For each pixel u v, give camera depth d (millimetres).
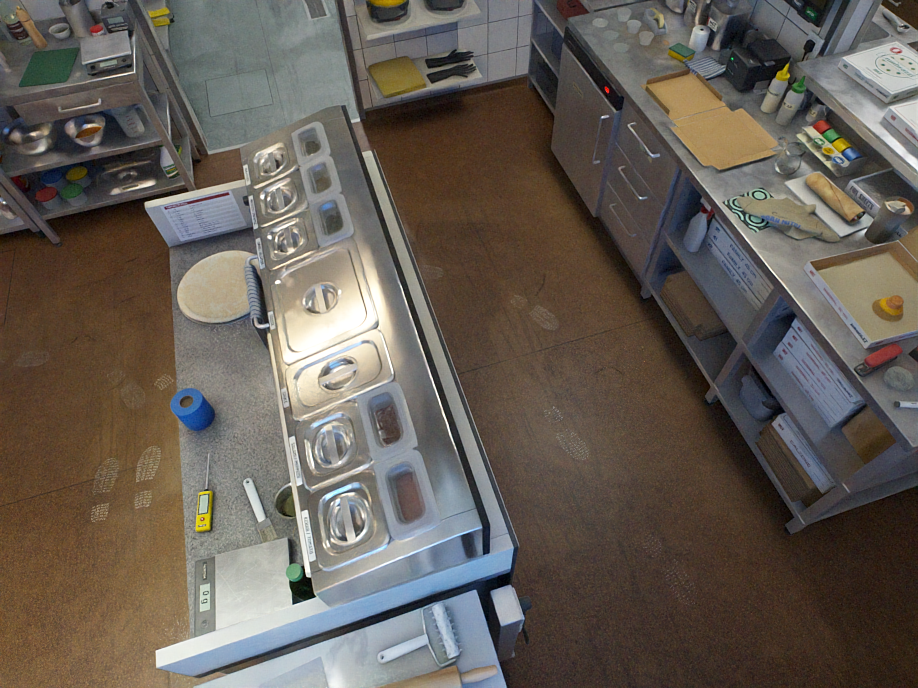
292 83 4273
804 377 2172
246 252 2153
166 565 2428
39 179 3603
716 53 2738
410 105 4023
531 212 3474
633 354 2912
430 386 1373
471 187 3609
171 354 3004
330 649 1442
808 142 2366
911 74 2253
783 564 2350
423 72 3670
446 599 1498
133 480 2637
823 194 2151
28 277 3325
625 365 2879
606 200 3108
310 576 1266
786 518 2449
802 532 2416
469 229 3416
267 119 4050
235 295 2054
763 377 2269
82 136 3162
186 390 1743
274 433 1767
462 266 3263
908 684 2113
